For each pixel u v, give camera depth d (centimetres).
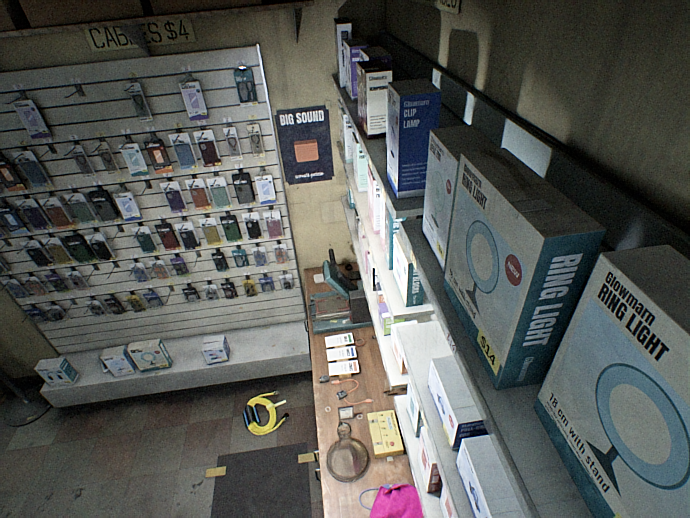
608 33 55.2
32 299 248.9
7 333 266.4
